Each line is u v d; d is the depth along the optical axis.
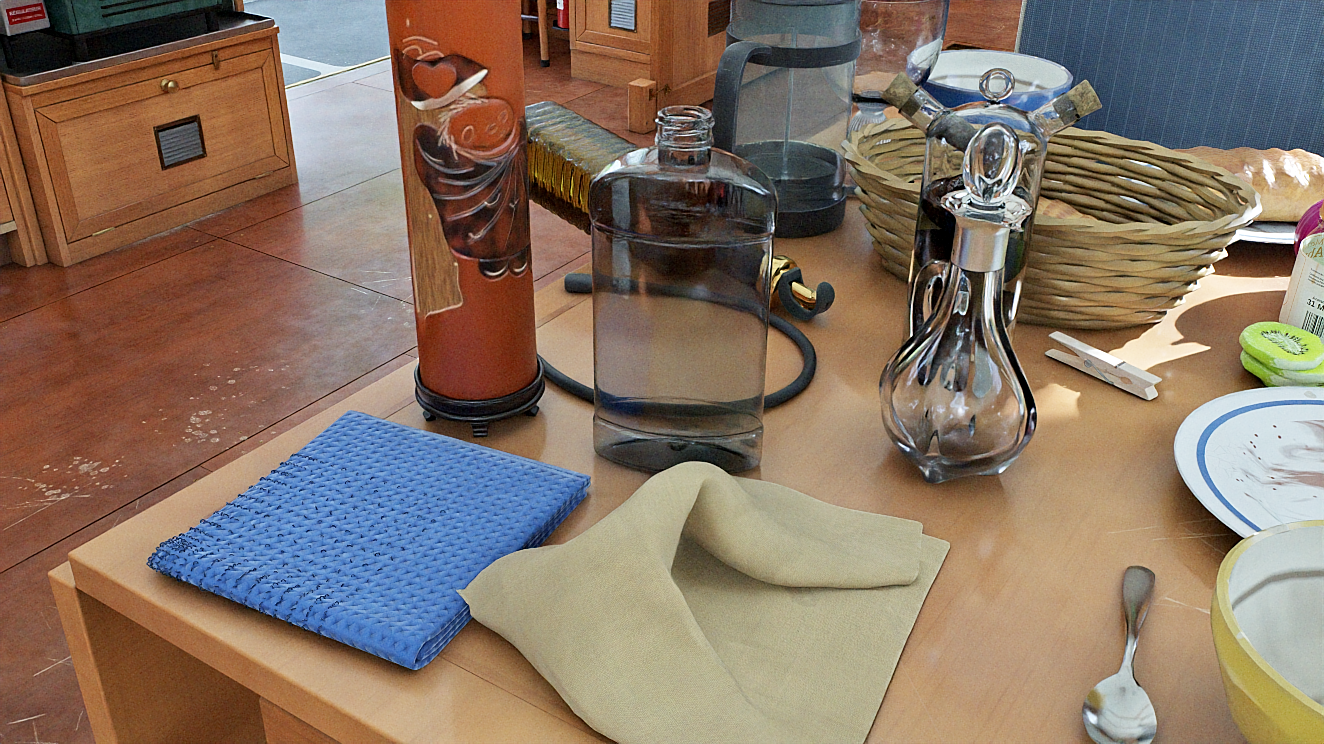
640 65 3.687
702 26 3.500
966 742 0.487
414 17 0.568
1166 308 0.792
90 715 0.650
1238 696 0.437
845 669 0.519
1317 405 0.685
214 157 2.806
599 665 0.491
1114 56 1.458
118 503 1.848
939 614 0.553
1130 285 0.763
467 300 0.635
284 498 0.607
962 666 0.524
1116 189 0.881
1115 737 0.488
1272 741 0.426
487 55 0.579
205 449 1.979
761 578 0.557
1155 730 0.485
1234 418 0.672
